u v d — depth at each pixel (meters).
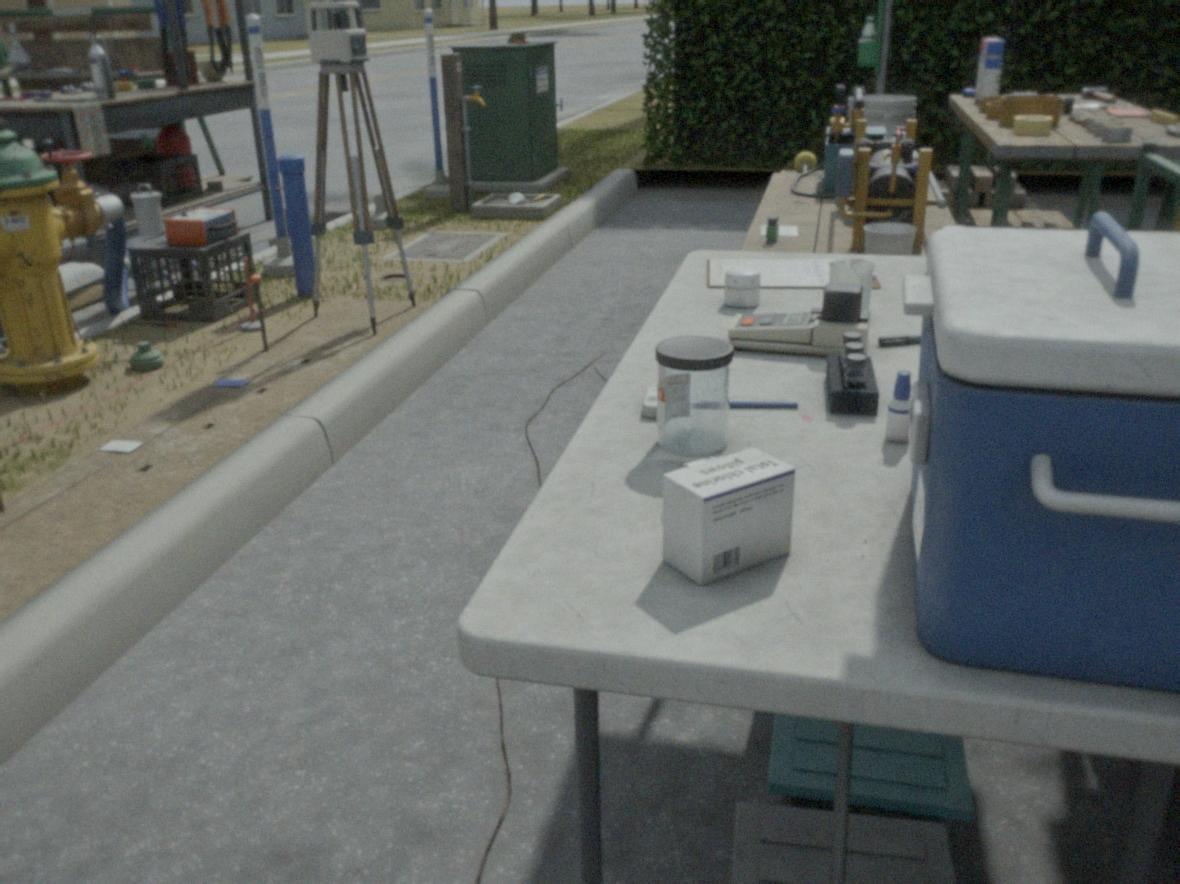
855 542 1.018
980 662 0.818
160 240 4.074
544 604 0.926
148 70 7.320
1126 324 0.729
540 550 1.017
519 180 6.594
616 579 0.963
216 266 3.980
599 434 1.287
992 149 3.327
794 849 1.372
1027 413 0.729
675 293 1.897
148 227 4.804
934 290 0.870
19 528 2.430
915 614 0.897
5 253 3.093
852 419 1.313
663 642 0.867
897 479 1.148
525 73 6.334
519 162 6.550
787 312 1.766
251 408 3.127
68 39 7.372
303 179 4.161
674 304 1.828
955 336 0.735
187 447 2.859
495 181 6.633
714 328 1.690
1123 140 3.191
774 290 1.901
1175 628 0.764
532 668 0.877
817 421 1.310
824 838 1.384
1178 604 0.756
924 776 1.490
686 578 0.962
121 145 7.590
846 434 1.269
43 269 3.193
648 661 0.849
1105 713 0.773
